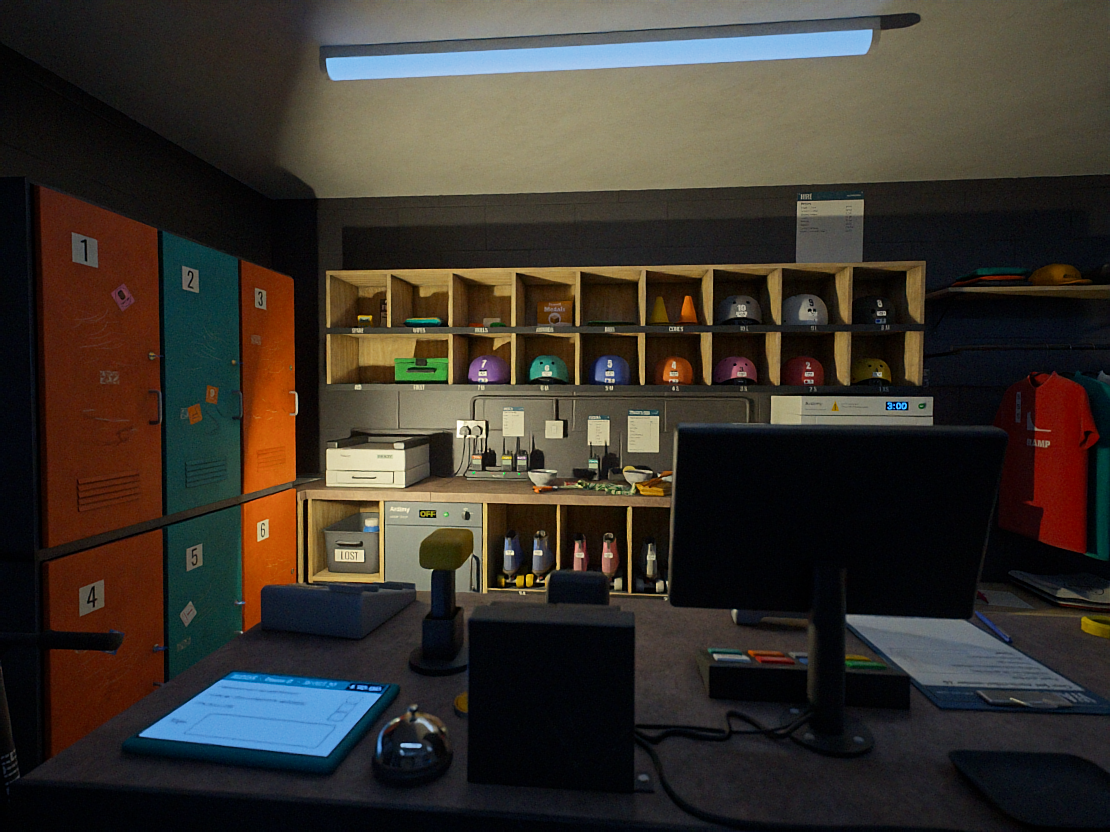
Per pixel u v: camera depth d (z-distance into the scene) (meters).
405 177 2.716
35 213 1.345
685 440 0.676
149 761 0.635
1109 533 2.191
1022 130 2.222
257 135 2.288
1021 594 2.582
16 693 1.371
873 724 0.712
